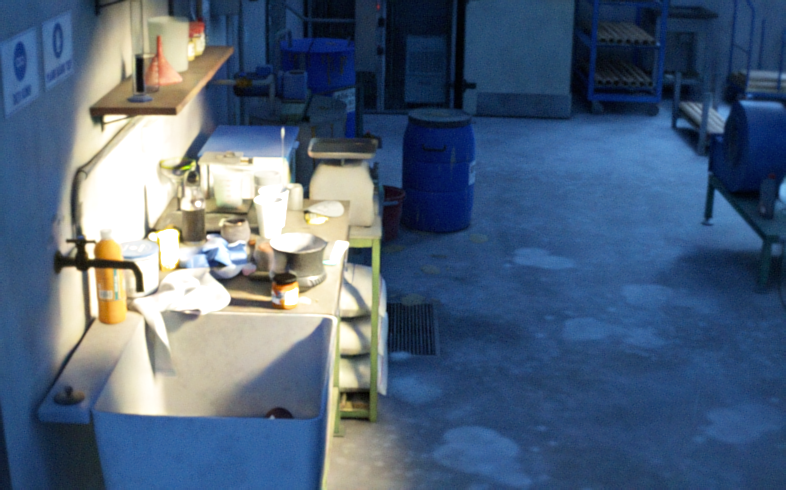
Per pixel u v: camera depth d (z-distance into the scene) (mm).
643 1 8922
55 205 2441
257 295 2928
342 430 3975
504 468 3746
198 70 3139
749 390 4303
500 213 6438
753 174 5613
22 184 2211
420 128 5948
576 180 7126
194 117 4132
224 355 2818
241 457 2299
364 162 3925
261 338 2802
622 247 5908
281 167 3799
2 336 2110
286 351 2810
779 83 9123
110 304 2682
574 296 5236
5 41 2069
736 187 5755
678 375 4434
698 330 4866
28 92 2220
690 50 9921
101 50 2784
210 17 4405
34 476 2309
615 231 6161
